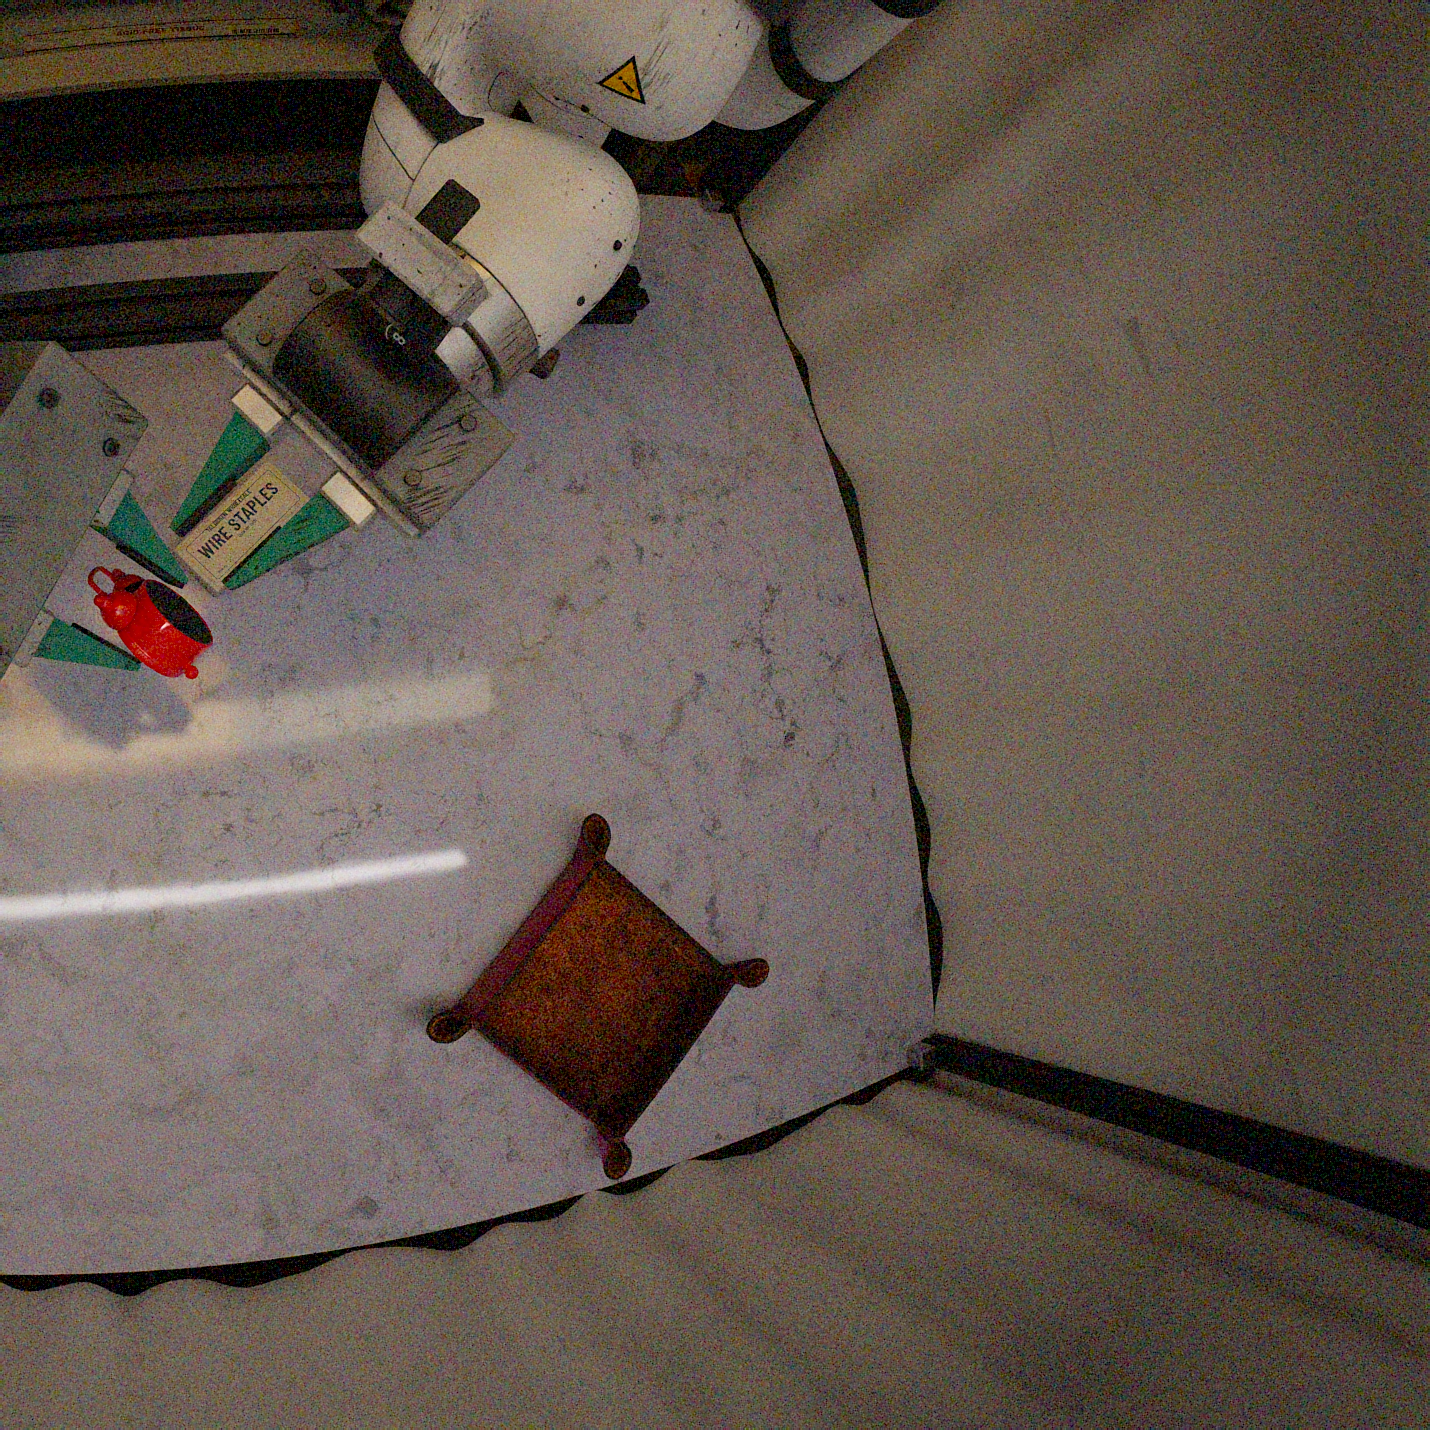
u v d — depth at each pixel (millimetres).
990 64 381
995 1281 233
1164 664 317
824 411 627
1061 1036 349
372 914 517
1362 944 186
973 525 472
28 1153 463
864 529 601
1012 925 418
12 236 662
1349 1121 172
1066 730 386
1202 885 274
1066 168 345
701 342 658
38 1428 286
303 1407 300
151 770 547
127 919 516
